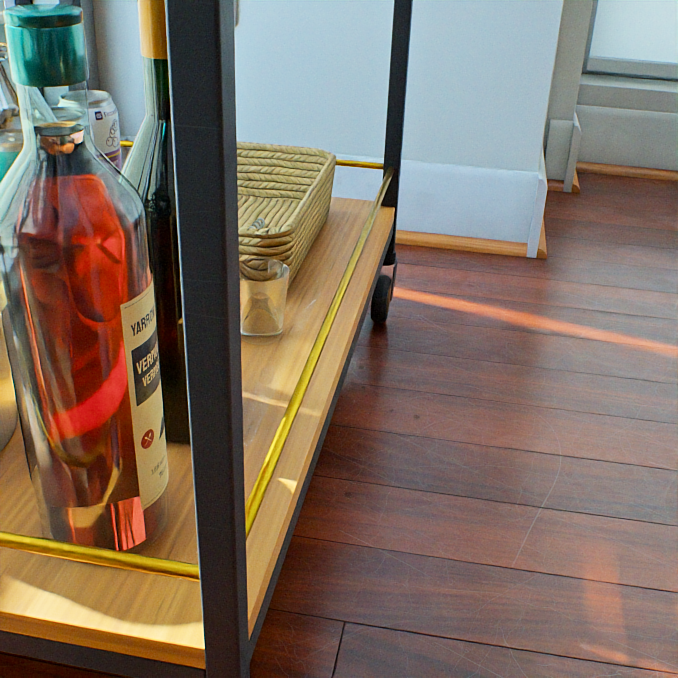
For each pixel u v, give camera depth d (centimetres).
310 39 117.3
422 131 120.8
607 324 106.3
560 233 132.8
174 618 44.0
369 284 81.8
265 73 120.7
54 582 45.9
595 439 84.4
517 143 119.1
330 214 95.9
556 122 147.0
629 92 155.3
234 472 36.4
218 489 36.7
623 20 155.5
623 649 61.4
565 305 110.5
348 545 70.0
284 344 69.7
